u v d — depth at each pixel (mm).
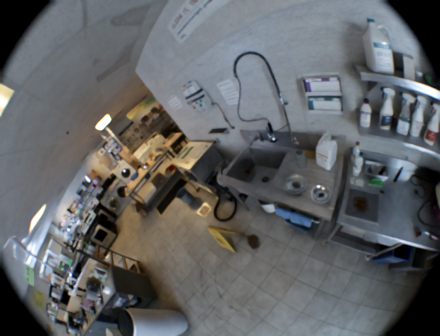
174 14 654
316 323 493
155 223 3045
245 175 1789
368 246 627
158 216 3177
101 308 779
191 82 1321
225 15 558
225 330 865
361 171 695
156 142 5228
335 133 827
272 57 707
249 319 904
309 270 1036
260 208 1997
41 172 943
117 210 4490
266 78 889
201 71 1197
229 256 1694
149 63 1473
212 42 835
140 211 3373
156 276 1918
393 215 337
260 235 1700
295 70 685
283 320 727
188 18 671
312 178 960
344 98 576
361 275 573
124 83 2002
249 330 777
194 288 1515
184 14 637
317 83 604
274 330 664
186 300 1391
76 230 4391
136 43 987
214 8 523
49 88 360
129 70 1622
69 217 4358
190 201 2887
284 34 506
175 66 1312
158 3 484
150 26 810
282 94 920
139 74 1865
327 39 358
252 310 989
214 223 2240
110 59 895
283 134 1229
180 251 2137
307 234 1352
